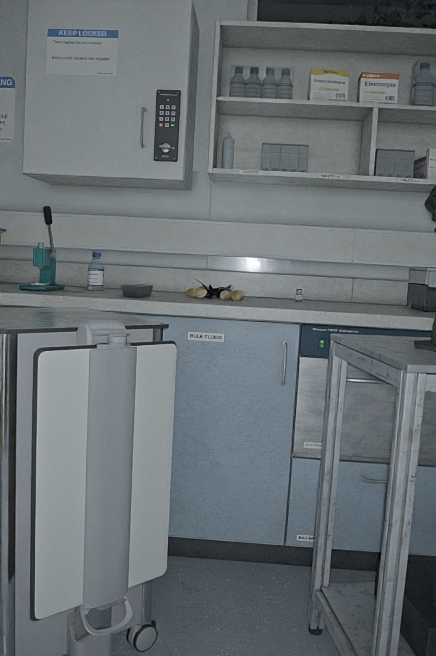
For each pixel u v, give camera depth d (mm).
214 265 2462
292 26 2121
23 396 1252
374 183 2218
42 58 2127
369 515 1946
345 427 1920
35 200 2477
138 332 1424
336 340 1556
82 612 1292
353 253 2386
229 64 2367
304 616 1758
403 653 1368
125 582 1343
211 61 2381
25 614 1313
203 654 1560
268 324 1899
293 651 1591
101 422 1250
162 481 1396
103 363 1236
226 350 1916
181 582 1913
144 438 1347
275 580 1957
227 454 1952
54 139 2155
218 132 2396
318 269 2438
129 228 2430
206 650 1577
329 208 2410
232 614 1750
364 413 1911
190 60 2125
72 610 1393
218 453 1954
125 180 2225
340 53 2337
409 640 1396
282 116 2359
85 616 1352
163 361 1357
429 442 1909
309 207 2414
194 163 2428
